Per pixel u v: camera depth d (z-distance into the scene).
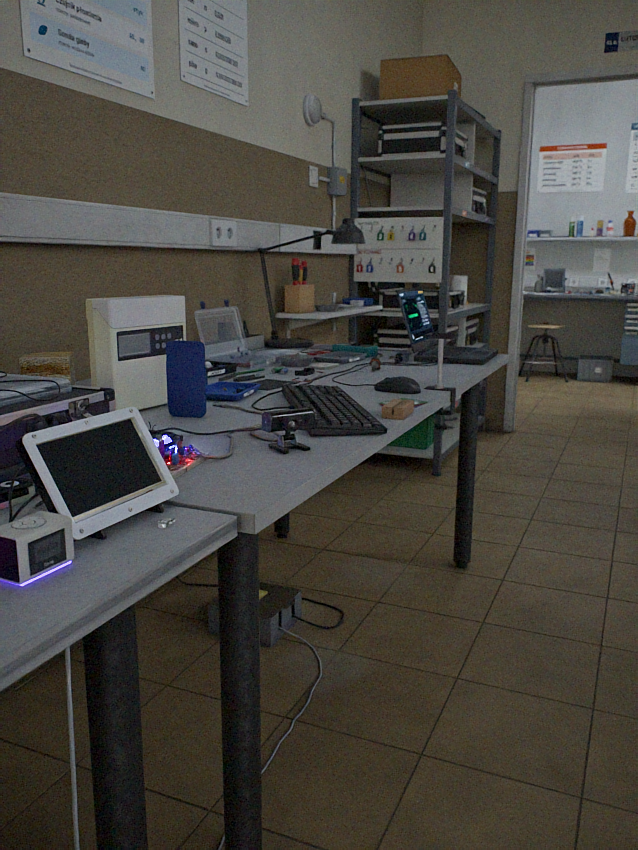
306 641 2.062
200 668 1.938
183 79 2.269
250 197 2.720
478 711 1.761
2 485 0.933
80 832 1.379
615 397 5.933
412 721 1.720
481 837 1.374
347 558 2.665
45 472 0.787
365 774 1.541
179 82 2.260
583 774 1.549
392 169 3.847
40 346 1.839
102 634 0.815
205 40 2.356
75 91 1.867
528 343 7.360
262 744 1.638
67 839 1.362
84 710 1.753
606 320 7.032
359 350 2.401
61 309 1.893
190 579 2.479
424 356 2.289
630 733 1.683
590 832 1.388
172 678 1.890
